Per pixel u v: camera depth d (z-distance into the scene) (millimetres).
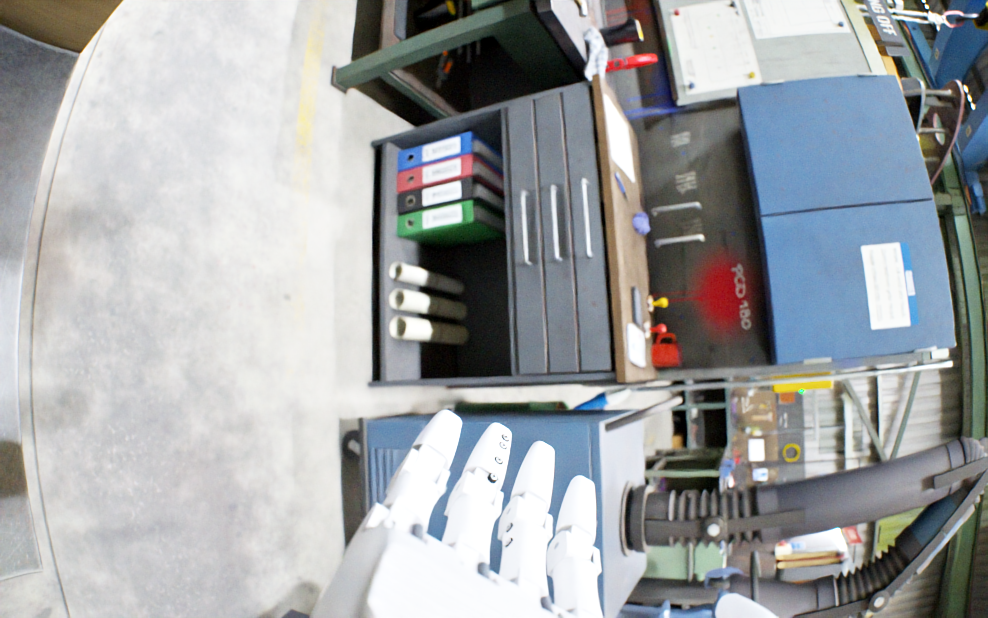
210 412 1246
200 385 1228
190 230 1235
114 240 1031
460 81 2196
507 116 1692
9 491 191
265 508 1360
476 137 1867
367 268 1881
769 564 3784
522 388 2987
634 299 1553
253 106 1438
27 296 800
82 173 939
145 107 1097
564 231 1549
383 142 1915
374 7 2010
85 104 920
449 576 98
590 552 172
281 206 1531
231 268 1351
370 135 1951
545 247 1570
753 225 1780
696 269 1858
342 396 1702
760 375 1867
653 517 1345
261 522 1339
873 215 1337
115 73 993
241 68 1392
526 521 166
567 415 1542
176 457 1134
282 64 1546
